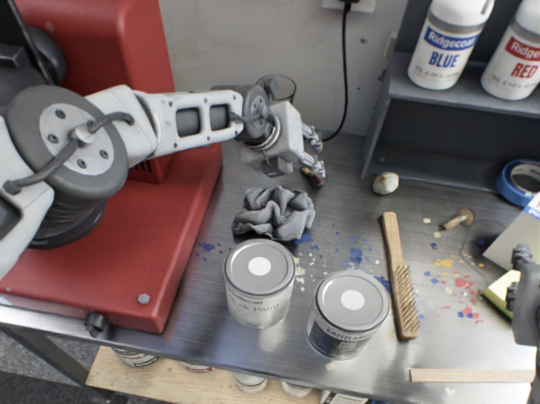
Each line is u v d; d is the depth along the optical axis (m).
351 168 0.870
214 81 0.884
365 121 0.896
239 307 0.649
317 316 0.596
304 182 0.852
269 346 0.687
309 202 0.795
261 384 1.199
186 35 0.807
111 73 0.565
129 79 0.569
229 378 1.289
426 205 0.825
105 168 0.343
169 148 0.445
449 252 0.773
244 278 0.609
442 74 0.638
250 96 0.541
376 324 0.573
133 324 0.672
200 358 0.678
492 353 0.682
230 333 0.698
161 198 0.742
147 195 0.745
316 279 0.746
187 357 0.679
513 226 0.683
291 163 0.826
